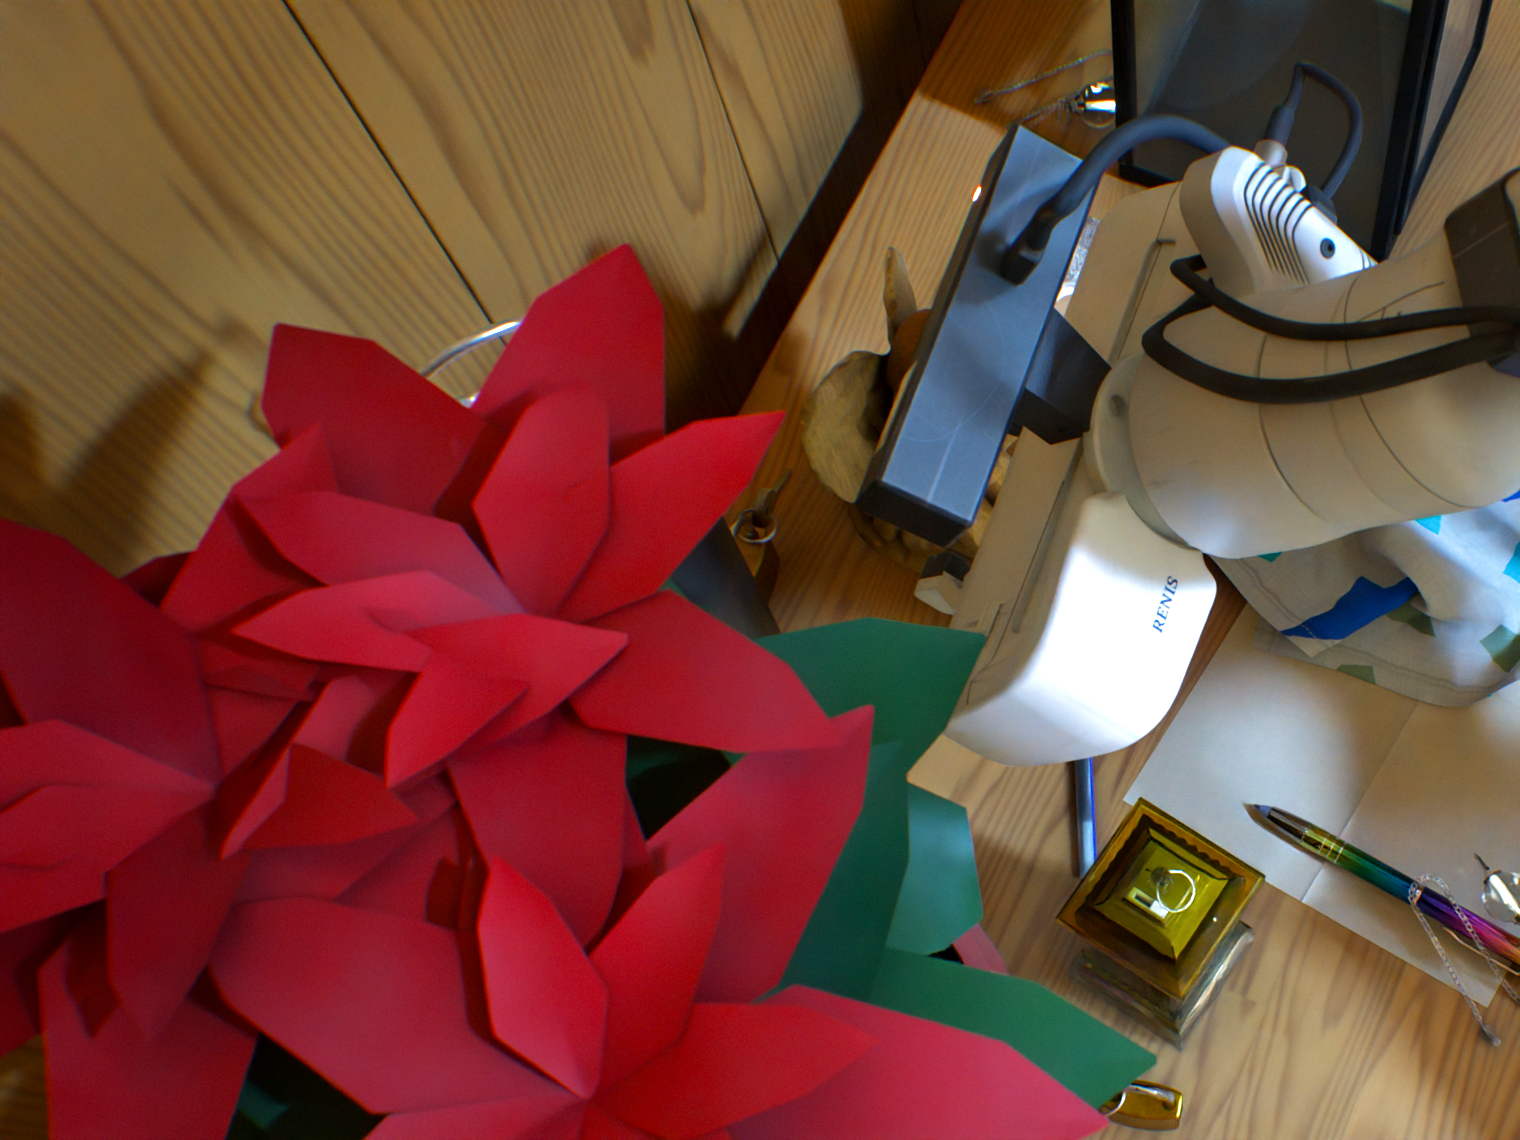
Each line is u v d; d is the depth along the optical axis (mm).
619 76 721
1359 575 818
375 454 407
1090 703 575
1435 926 777
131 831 375
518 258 700
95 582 383
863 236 881
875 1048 366
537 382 416
